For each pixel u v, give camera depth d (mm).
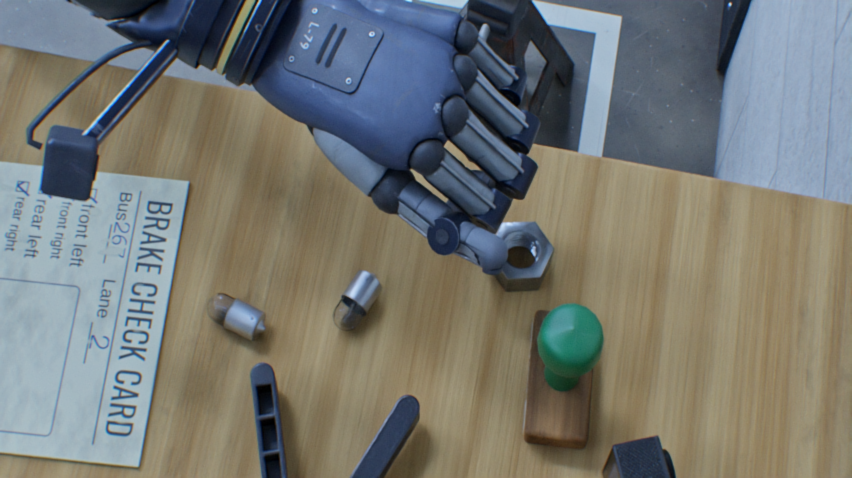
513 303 768
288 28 683
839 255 784
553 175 798
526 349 757
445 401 745
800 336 765
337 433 737
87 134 665
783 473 735
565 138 1861
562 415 725
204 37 670
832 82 1187
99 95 810
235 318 743
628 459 692
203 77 1882
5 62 817
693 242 785
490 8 1647
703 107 1885
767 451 739
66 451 726
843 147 1104
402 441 715
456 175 670
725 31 1868
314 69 673
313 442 734
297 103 679
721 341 762
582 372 691
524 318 764
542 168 800
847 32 1159
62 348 748
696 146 1862
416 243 780
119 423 733
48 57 819
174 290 765
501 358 755
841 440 742
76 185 660
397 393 746
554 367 689
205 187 790
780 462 737
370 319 762
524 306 767
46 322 753
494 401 746
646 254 781
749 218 791
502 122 692
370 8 691
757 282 776
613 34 1925
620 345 760
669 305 770
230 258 773
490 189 689
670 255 781
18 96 809
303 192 790
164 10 680
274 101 689
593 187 796
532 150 804
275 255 775
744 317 768
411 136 661
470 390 748
